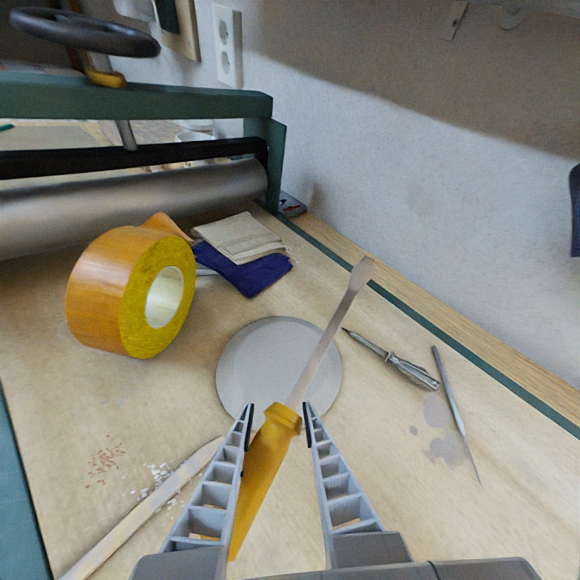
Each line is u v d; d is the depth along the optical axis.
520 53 0.317
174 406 0.254
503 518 0.239
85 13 1.127
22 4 1.214
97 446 0.223
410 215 0.495
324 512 0.093
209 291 0.365
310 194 0.657
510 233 0.397
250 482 0.126
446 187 0.430
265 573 0.190
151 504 0.199
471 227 0.430
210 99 0.354
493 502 0.246
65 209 0.311
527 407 0.323
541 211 0.362
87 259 0.201
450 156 0.408
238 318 0.341
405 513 0.227
